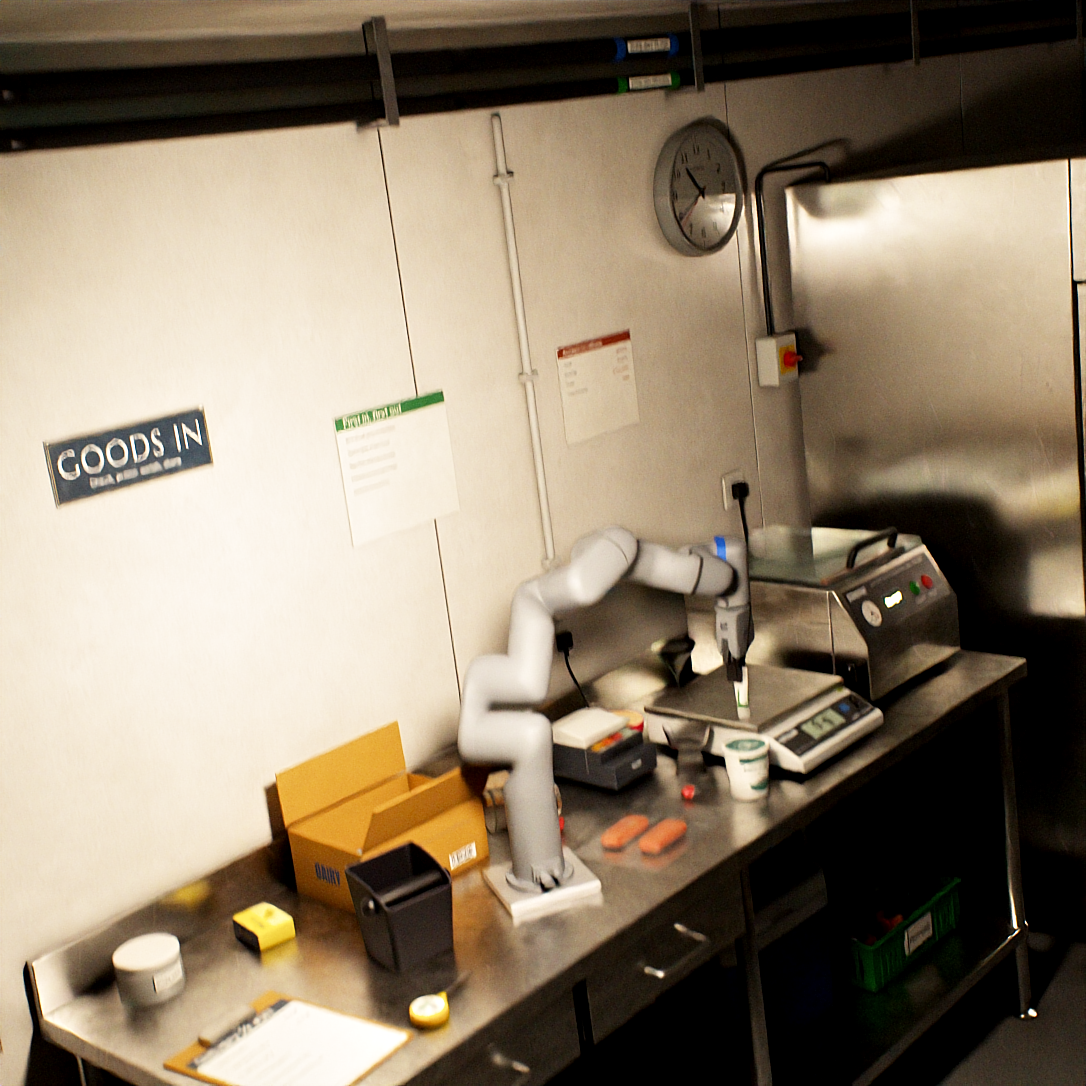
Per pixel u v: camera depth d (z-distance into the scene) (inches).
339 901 116.94
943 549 160.65
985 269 150.23
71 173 105.91
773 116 162.30
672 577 122.94
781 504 168.45
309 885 119.25
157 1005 107.34
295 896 120.22
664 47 143.73
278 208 118.14
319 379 121.98
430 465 130.84
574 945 107.63
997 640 159.29
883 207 155.55
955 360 154.53
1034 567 154.62
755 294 162.37
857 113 173.31
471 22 131.06
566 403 142.46
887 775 172.36
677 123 151.27
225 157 114.50
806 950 141.36
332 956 110.49
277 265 118.40
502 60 129.22
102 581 109.54
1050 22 202.77
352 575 125.74
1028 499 153.21
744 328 161.43
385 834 114.00
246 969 110.38
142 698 112.52
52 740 107.71
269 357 118.42
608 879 116.33
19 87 99.31
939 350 155.38
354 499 125.14
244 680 118.82
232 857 118.83
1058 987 162.00
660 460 153.09
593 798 130.65
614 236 145.86
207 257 113.92
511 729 112.80
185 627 114.69
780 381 162.35
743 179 159.45
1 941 106.23
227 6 99.34
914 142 182.14
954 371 154.89
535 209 138.03
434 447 131.02
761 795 126.61
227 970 110.61
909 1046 154.91
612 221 145.51
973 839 167.26
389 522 127.98
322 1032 100.84
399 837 115.88
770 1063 138.33
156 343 111.34
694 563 123.04
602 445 146.71
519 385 138.10
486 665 115.37
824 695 137.67
